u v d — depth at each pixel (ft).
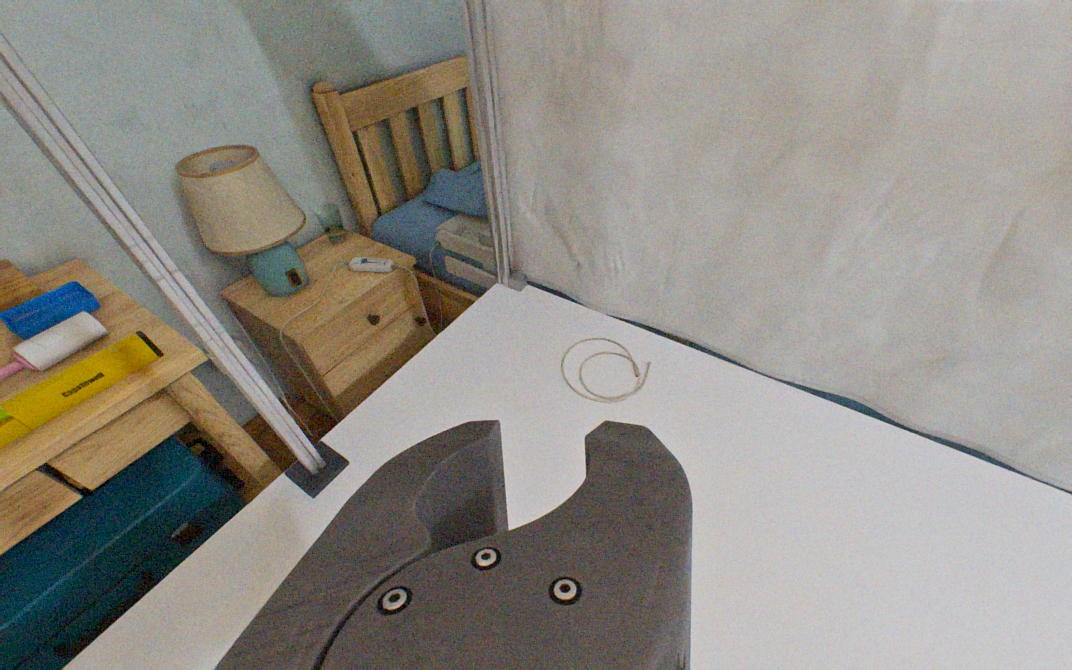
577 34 1.800
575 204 2.329
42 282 2.965
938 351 1.783
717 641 1.461
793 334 2.072
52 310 2.720
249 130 3.845
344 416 4.413
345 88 4.446
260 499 1.866
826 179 1.626
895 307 1.791
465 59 5.424
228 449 2.912
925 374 1.864
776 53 1.504
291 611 0.226
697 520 1.754
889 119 1.422
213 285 4.042
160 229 3.552
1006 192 1.402
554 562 0.249
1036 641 1.439
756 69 1.564
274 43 3.773
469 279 4.183
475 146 6.171
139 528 2.847
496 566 0.248
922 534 1.693
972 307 1.626
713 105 1.707
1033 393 1.686
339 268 4.277
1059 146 1.277
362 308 4.078
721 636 1.471
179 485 3.001
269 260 3.702
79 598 2.689
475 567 0.248
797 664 1.411
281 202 3.478
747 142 1.721
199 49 3.362
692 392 2.224
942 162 1.431
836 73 1.435
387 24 4.587
